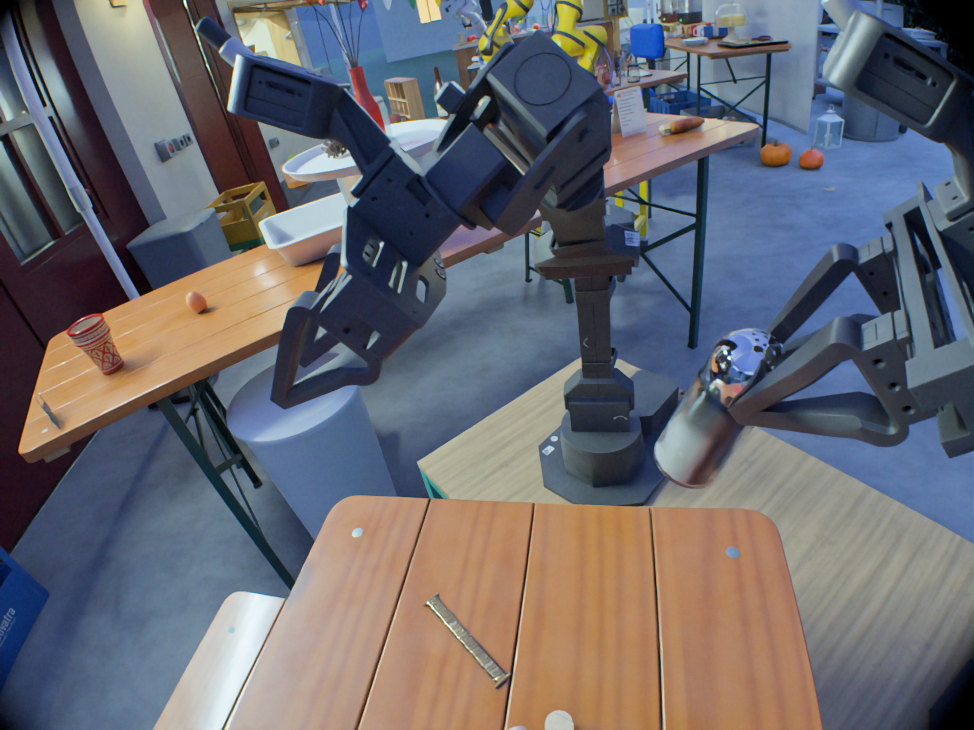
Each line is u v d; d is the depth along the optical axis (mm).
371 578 530
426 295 248
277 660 472
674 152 1488
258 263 1381
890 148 3360
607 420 766
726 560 469
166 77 2944
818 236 2486
